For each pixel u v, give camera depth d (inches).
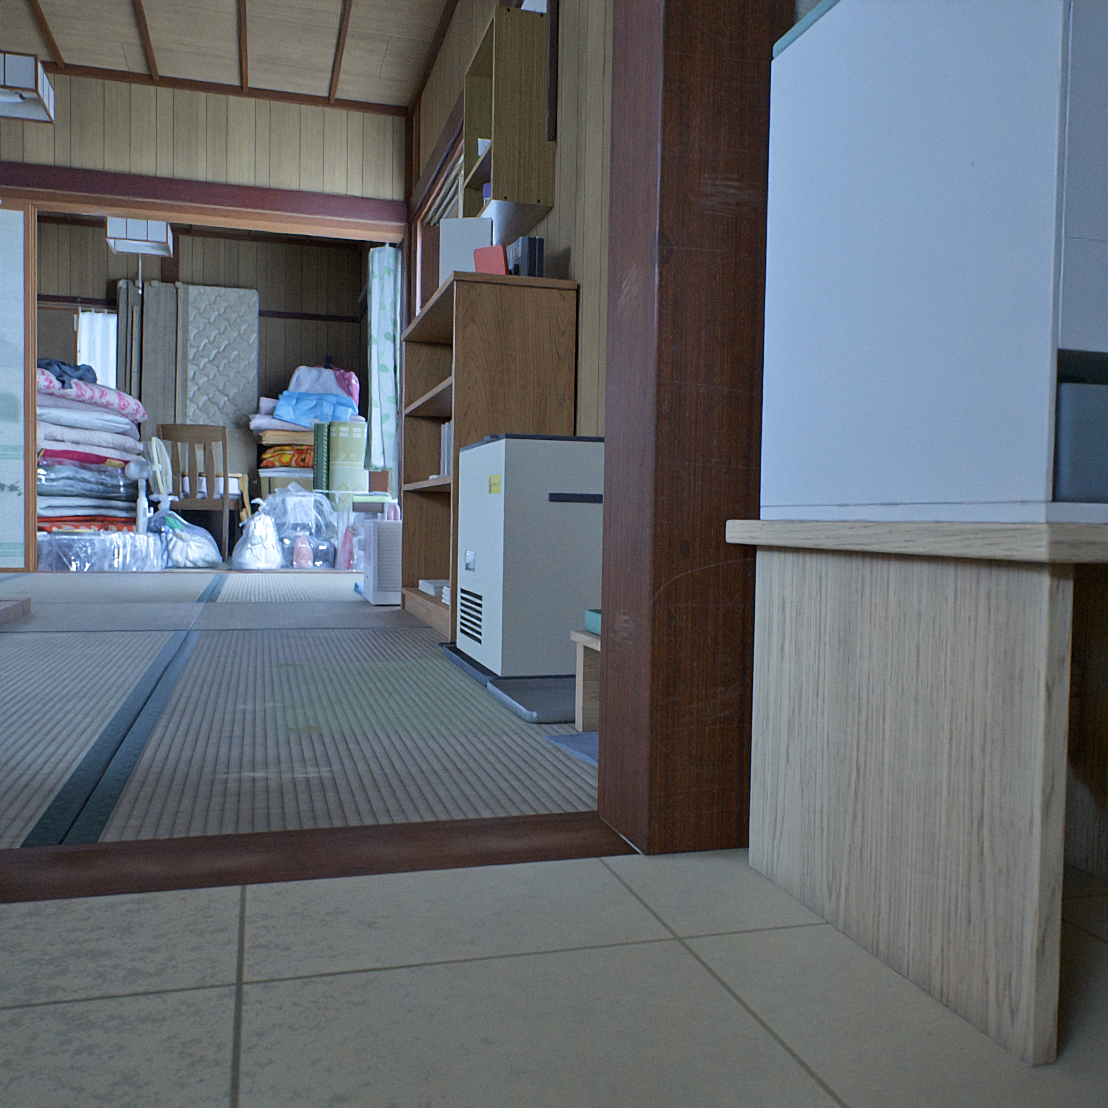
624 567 37.92
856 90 28.98
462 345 95.81
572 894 32.11
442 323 116.66
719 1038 23.31
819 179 30.87
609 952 27.84
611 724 39.20
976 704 23.97
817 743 30.77
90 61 188.87
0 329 190.19
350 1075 21.49
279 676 74.44
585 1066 22.01
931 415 25.65
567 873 34.01
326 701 64.76
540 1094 20.91
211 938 28.29
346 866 34.30
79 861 34.32
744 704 36.62
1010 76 23.02
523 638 71.30
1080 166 21.85
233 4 166.79
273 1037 23.00
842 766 29.45
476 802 42.36
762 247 36.08
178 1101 20.43
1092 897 32.66
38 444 230.61
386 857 35.28
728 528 34.91
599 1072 21.78
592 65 95.47
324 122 204.00
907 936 26.45
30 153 189.77
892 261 27.28
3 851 35.19
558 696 67.34
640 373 36.46
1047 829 22.09
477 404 96.44
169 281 298.80
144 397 282.02
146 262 297.17
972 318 24.20
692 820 36.25
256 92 199.12
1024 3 22.61
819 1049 22.90
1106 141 22.01
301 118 202.76
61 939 28.05
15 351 191.03
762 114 35.86
